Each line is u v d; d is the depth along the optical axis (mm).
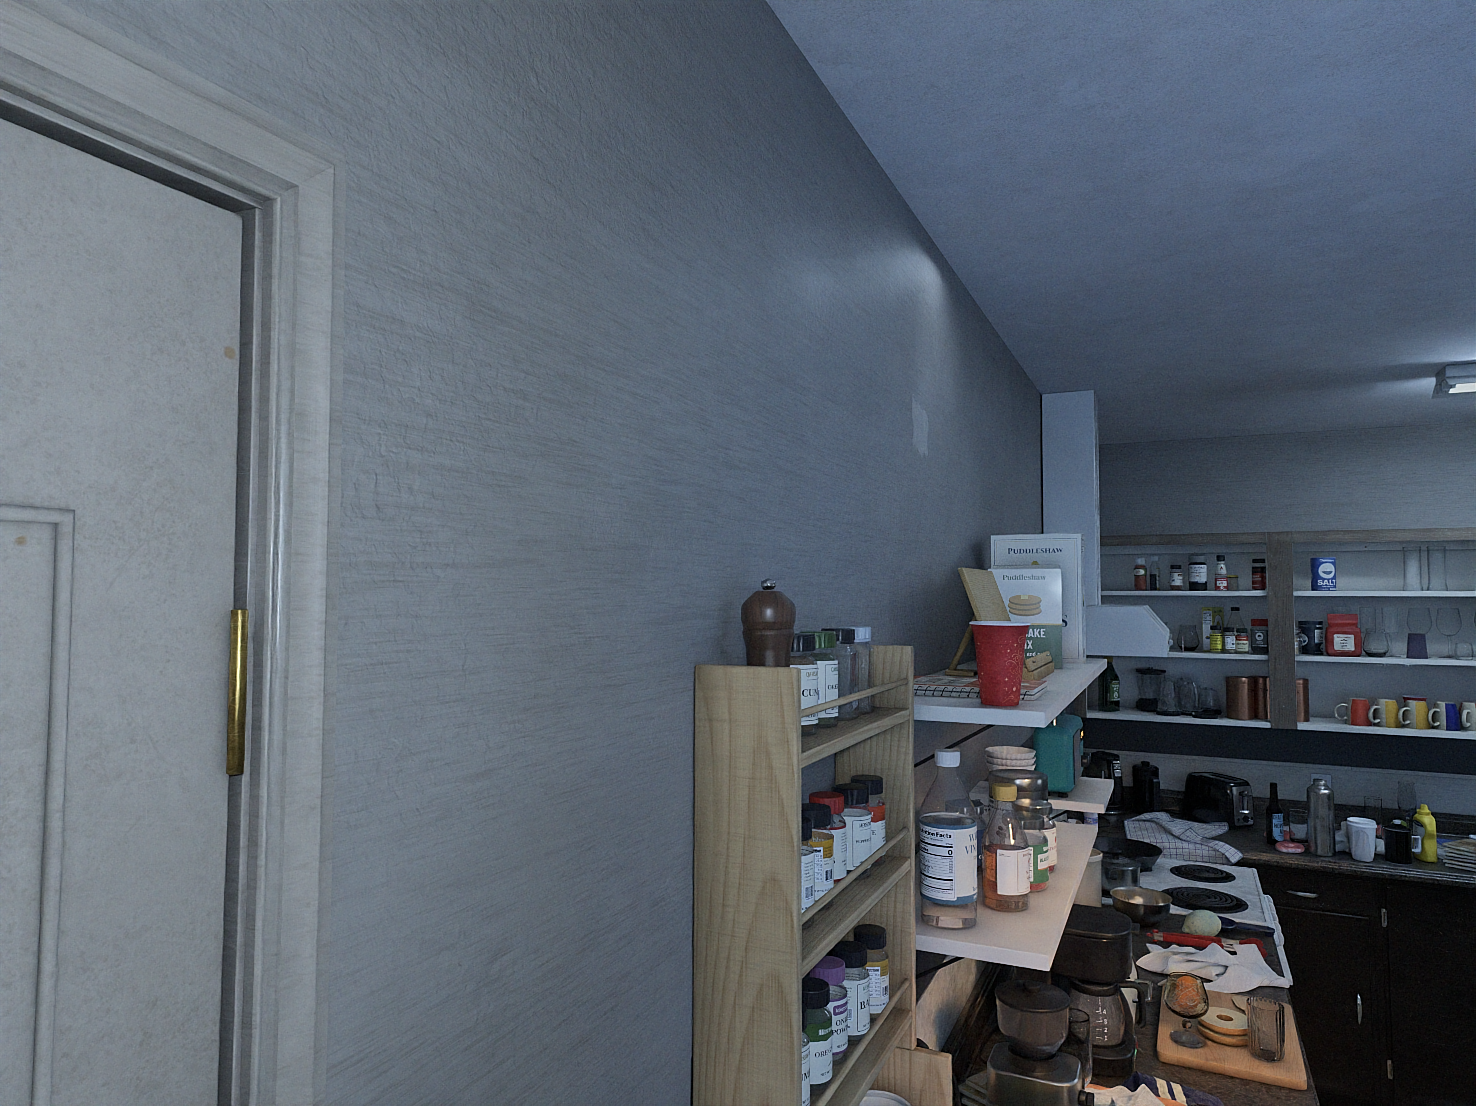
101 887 413
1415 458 3836
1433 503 3805
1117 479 4293
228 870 474
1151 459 4238
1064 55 1210
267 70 493
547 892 695
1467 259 1952
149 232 437
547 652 699
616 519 788
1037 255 1918
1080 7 1112
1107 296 2182
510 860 657
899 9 1114
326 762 500
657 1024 835
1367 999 3319
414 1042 574
